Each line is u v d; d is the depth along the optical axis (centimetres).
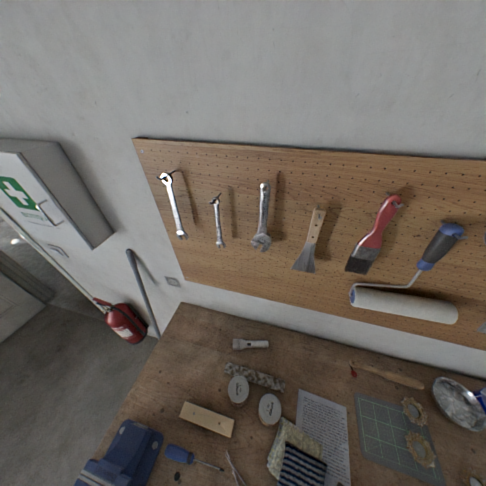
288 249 56.0
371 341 80.8
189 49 33.9
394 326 66.4
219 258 67.8
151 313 105.3
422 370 79.5
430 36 26.1
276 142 40.1
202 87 37.2
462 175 33.4
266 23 29.4
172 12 31.4
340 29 27.8
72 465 117.4
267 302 82.7
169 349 86.7
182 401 72.8
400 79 29.5
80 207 64.2
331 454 62.2
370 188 38.9
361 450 62.7
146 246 79.4
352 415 69.3
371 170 36.8
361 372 79.2
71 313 193.1
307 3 27.1
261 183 44.7
